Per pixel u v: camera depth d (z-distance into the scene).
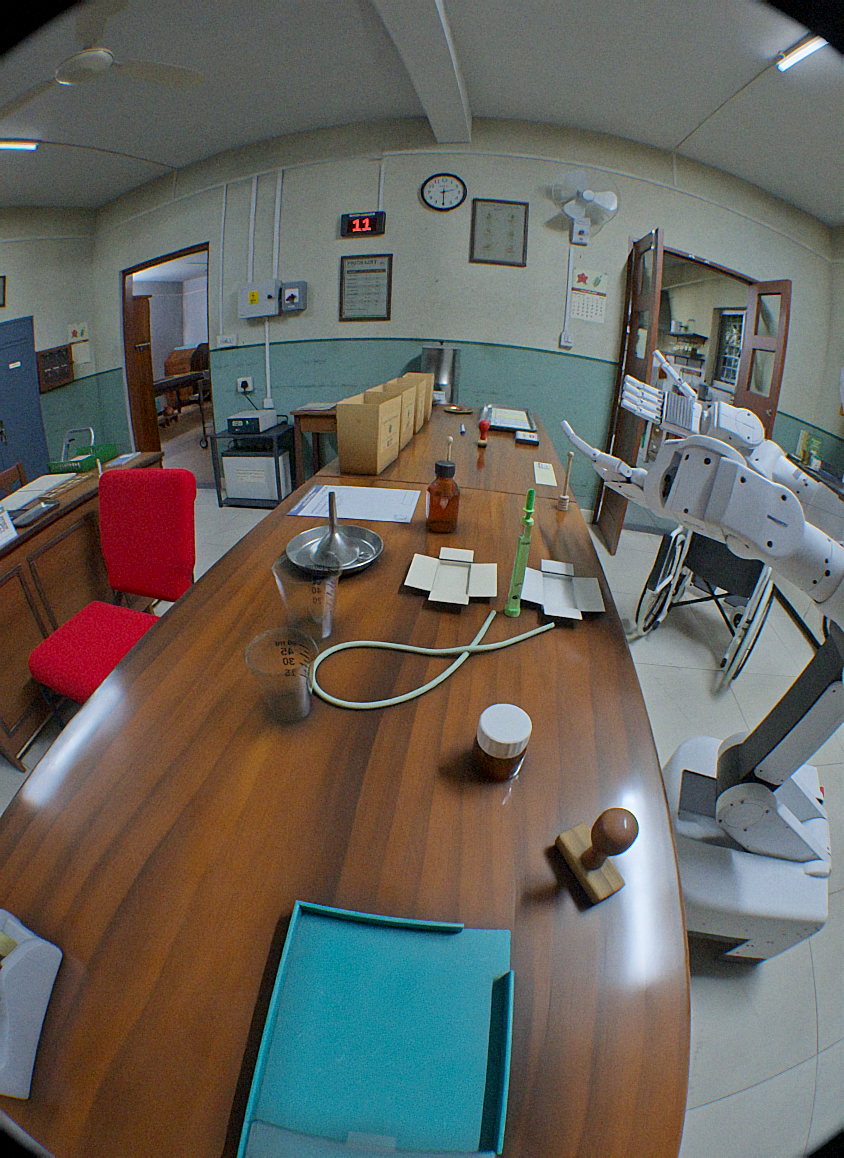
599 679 0.416
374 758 0.333
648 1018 0.148
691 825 0.922
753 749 0.684
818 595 0.364
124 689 0.365
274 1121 0.090
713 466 0.386
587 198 1.704
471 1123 0.099
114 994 0.136
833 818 0.994
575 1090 0.115
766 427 2.041
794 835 0.605
